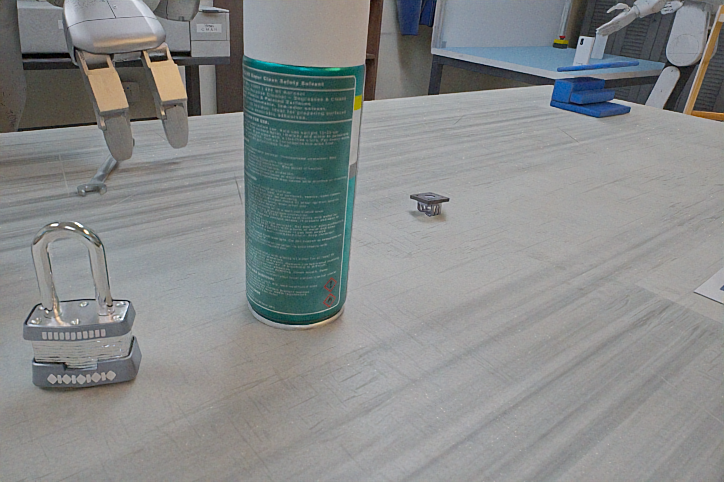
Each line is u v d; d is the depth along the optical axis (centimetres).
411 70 346.4
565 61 291.4
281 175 26.5
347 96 25.7
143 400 24.8
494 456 23.5
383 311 33.1
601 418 26.2
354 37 24.8
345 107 25.8
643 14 251.5
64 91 225.4
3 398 24.3
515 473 22.8
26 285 32.6
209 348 28.6
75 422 23.4
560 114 93.4
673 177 64.2
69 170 50.5
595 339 32.2
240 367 27.4
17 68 67.5
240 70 244.1
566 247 43.8
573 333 32.6
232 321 31.0
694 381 29.3
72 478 20.9
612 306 35.9
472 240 43.6
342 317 32.2
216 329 30.2
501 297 35.8
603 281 39.0
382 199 50.2
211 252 38.2
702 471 23.7
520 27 344.7
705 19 238.8
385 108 86.4
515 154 67.9
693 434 25.7
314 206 27.3
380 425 24.6
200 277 35.1
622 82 274.3
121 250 37.5
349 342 30.0
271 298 29.8
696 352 31.8
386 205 48.9
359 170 57.3
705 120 99.1
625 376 29.3
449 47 310.0
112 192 46.6
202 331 29.9
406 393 26.7
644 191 58.5
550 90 116.4
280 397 25.7
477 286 36.9
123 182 48.9
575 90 96.2
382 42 322.5
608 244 45.0
